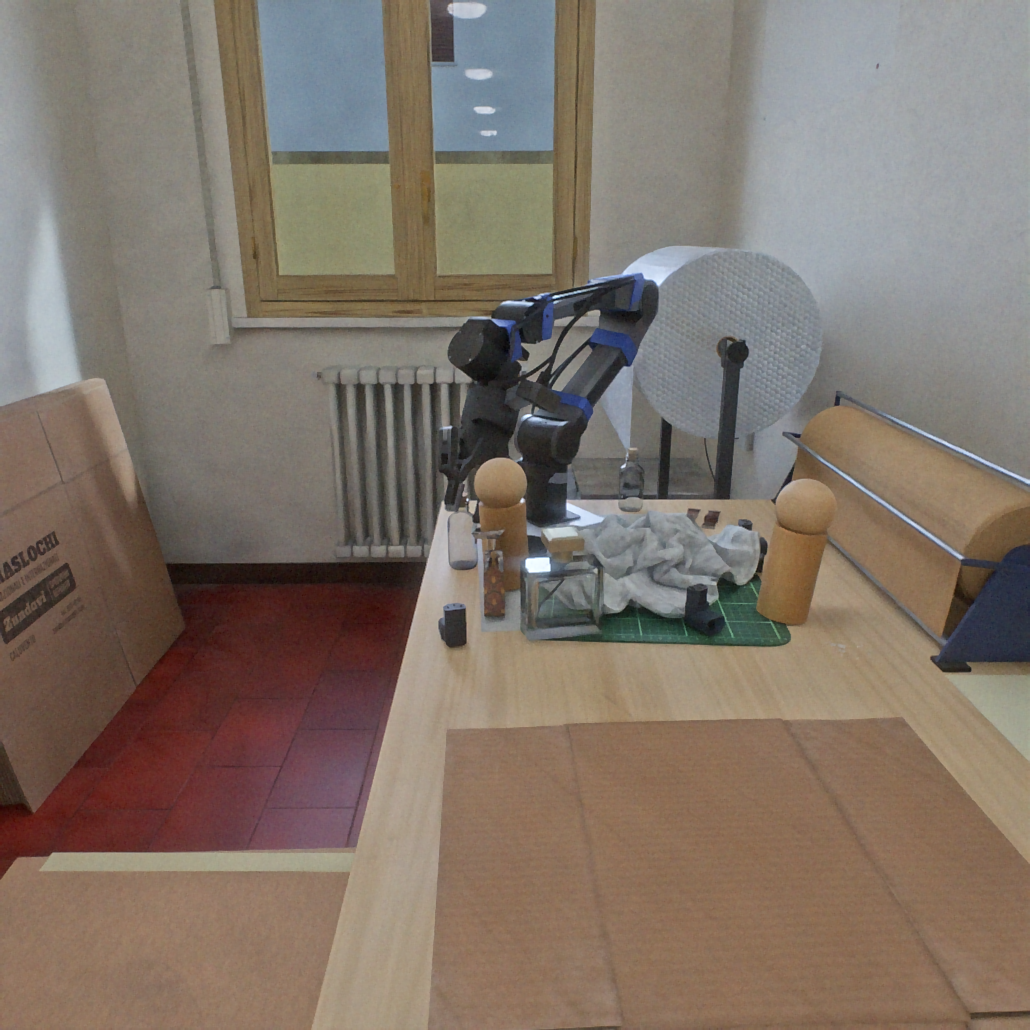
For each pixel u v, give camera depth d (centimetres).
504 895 54.4
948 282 123.2
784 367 150.0
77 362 237.8
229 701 219.6
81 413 220.6
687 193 254.6
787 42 193.4
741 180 231.7
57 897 154.3
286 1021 129.7
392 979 49.2
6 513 183.9
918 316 132.2
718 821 61.2
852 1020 45.7
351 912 54.1
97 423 228.0
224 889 155.9
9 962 140.5
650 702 78.4
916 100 132.7
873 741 70.9
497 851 58.3
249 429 277.2
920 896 54.2
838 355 164.2
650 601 94.8
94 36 240.1
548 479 123.0
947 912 53.0
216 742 201.8
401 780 67.2
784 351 149.1
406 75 242.1
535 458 123.9
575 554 102.0
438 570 109.7
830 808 62.5
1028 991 47.5
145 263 260.1
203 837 169.8
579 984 47.9
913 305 133.8
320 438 278.3
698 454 280.9
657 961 49.3
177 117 246.9
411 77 242.4
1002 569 80.6
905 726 72.9
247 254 259.6
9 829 172.4
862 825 60.7
